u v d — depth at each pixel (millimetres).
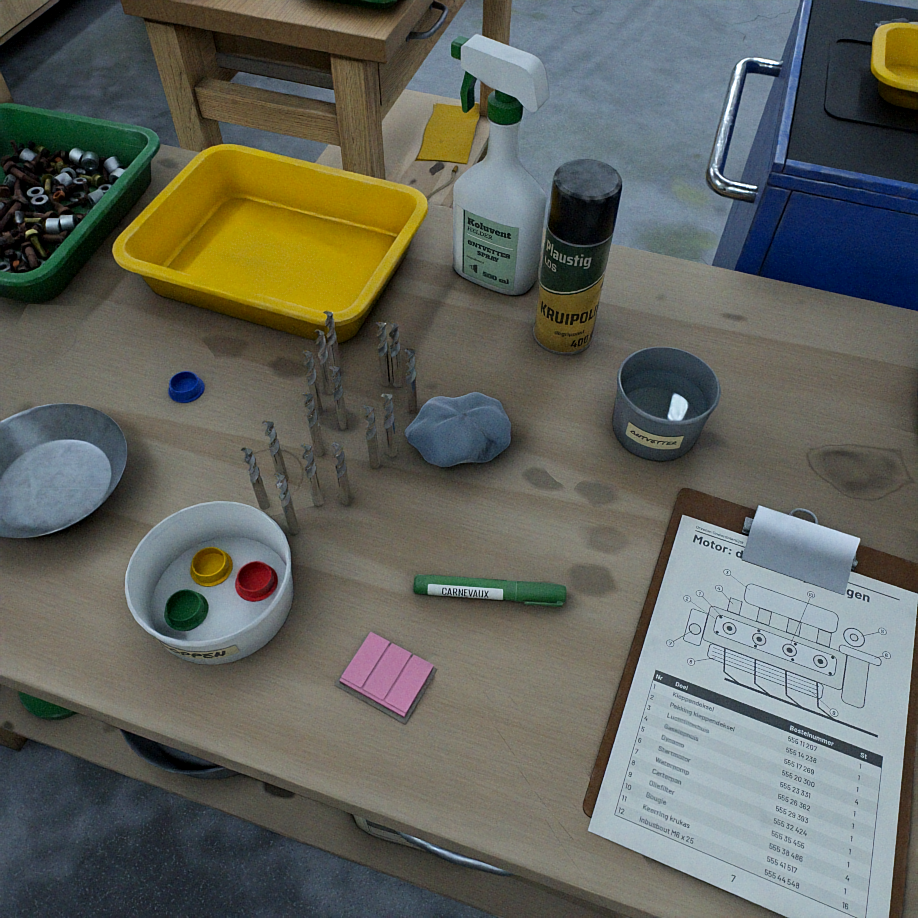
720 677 672
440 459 774
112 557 736
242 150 1001
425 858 1198
